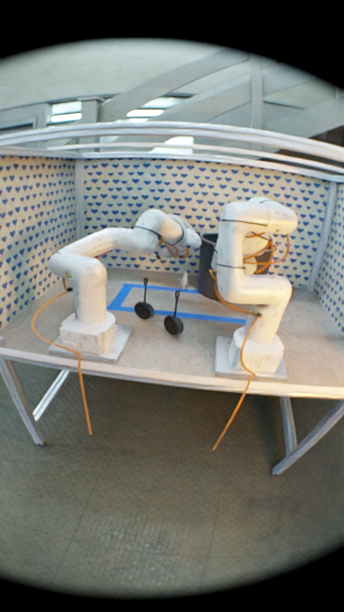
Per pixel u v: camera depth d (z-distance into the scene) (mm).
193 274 1412
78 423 1403
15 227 881
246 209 564
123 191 1222
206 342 892
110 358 786
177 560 705
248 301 648
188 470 1149
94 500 991
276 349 713
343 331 929
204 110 1163
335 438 1242
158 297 1170
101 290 752
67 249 785
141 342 886
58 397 1567
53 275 1233
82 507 952
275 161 1954
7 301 937
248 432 1347
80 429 1367
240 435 1332
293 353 840
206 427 1391
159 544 786
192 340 901
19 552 693
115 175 1179
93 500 990
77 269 711
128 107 1219
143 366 784
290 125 1100
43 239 1080
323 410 1446
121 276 1365
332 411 791
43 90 1800
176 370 771
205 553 730
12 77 1685
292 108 1572
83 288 729
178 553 739
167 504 979
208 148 804
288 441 1056
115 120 1286
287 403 1275
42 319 994
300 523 804
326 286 1131
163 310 1072
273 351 705
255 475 1095
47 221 1072
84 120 1269
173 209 1235
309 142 369
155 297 1169
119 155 1090
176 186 1165
